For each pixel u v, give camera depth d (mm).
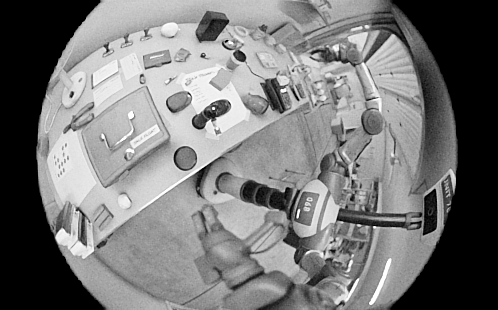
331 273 116
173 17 252
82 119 128
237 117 517
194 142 406
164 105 337
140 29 197
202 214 132
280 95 581
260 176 1621
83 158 140
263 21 533
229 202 1326
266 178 1689
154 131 255
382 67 1070
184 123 383
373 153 4397
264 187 641
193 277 921
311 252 282
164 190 334
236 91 516
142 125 234
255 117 580
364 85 228
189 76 384
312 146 2681
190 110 395
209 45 424
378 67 1301
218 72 432
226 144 483
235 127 510
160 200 887
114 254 413
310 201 341
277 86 562
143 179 293
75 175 106
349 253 1568
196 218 116
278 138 1874
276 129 1853
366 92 232
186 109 386
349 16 320
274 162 1799
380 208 3337
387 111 1850
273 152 1790
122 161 199
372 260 1665
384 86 1488
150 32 236
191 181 1086
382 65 1012
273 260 1824
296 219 354
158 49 286
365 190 1781
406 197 1045
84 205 118
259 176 1610
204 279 68
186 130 388
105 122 161
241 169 1441
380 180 4463
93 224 128
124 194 239
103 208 170
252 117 568
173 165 359
